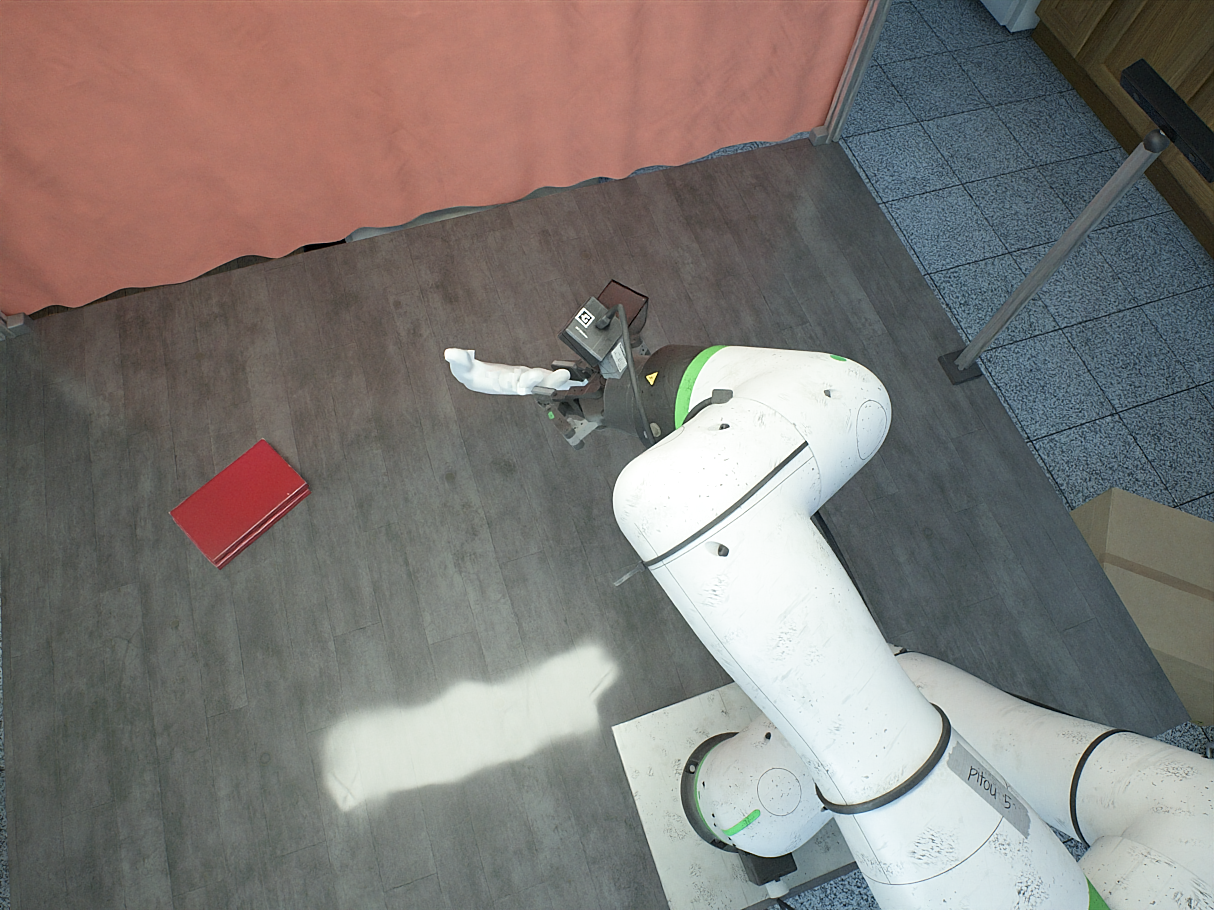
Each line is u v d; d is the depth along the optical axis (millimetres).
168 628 1088
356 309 1335
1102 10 2508
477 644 1100
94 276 1283
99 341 1285
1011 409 2187
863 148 2601
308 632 1096
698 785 926
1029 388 2218
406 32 1092
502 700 1069
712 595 440
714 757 880
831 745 442
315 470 1203
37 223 1153
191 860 965
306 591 1121
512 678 1082
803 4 1274
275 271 1362
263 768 1016
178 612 1099
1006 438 1284
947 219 2482
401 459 1218
